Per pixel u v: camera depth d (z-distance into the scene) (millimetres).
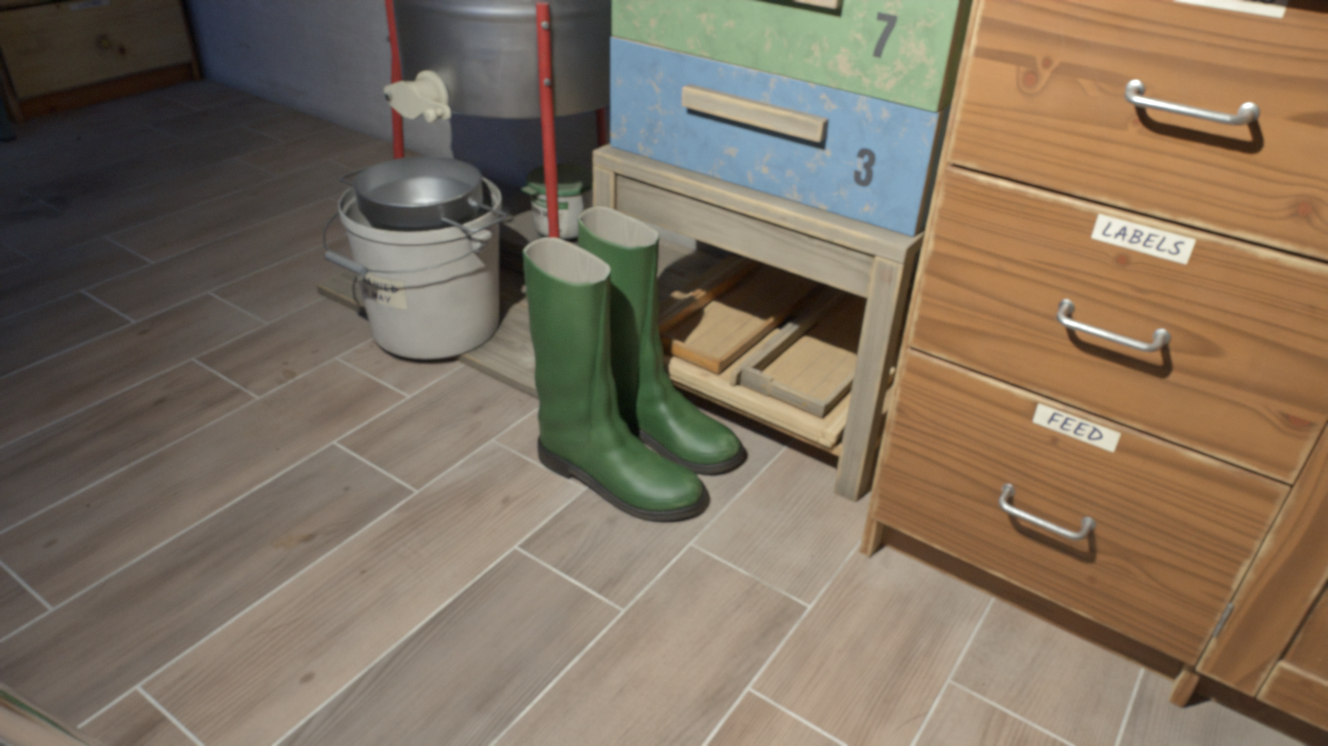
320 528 1352
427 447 1515
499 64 1511
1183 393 962
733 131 1313
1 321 1774
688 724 1108
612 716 1113
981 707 1145
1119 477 1046
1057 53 889
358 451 1500
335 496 1410
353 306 1852
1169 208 892
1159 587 1077
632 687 1148
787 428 1448
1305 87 789
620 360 1475
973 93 951
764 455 1533
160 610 1216
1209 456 984
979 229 1012
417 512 1388
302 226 2161
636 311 1418
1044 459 1090
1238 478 968
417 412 1591
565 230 1931
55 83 2635
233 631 1193
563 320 1297
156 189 2296
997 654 1213
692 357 1537
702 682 1158
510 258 1967
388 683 1138
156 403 1582
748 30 1232
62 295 1862
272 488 1419
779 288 1780
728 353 1535
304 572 1281
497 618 1228
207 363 1686
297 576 1275
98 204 2213
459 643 1192
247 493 1408
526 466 1486
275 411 1577
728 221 1358
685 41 1296
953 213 1021
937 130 1155
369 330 1801
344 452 1496
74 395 1591
